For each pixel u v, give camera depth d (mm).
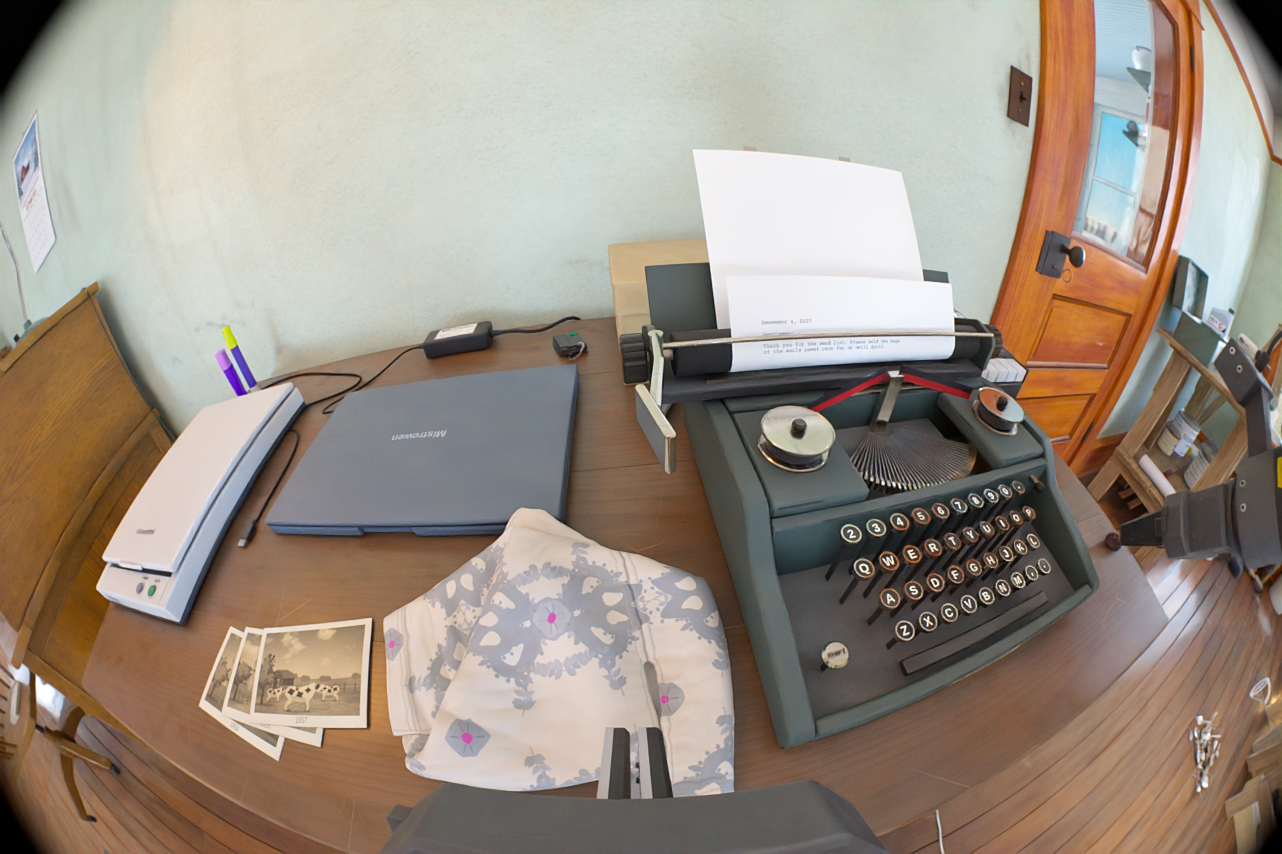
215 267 458
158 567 216
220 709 174
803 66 414
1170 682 466
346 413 436
